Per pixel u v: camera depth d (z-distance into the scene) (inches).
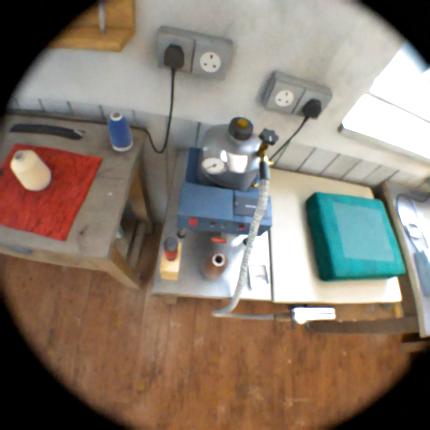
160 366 42.41
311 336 52.56
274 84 21.07
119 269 29.28
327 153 31.95
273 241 27.69
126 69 21.36
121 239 44.85
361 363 51.55
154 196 44.90
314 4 15.53
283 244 27.82
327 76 21.46
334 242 25.74
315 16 16.45
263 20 17.18
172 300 39.50
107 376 38.92
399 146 28.19
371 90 32.56
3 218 17.72
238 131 18.97
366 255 26.10
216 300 51.73
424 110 34.22
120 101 24.93
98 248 19.13
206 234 24.64
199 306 50.20
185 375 42.67
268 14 16.70
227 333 48.75
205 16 17.03
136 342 43.52
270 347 49.30
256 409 42.07
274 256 26.72
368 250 26.59
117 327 43.96
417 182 36.87
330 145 30.42
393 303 51.53
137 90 23.67
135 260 44.30
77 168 22.20
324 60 19.98
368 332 34.88
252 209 21.32
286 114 26.20
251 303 53.31
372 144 29.62
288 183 33.06
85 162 22.77
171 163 35.31
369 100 32.28
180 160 30.83
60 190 20.61
